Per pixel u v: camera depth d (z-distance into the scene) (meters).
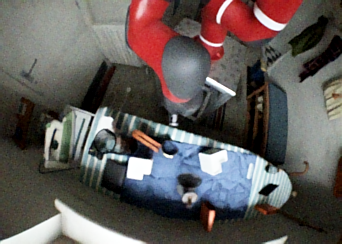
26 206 0.157
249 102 1.495
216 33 0.482
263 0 0.147
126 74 1.551
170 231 0.399
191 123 1.460
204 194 0.478
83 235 0.243
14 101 0.411
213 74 0.614
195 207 0.465
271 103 1.028
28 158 0.402
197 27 0.688
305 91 0.799
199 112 1.339
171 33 0.184
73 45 0.806
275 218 0.549
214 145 0.522
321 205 0.308
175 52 0.171
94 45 1.085
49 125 0.368
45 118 0.678
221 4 0.280
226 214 0.459
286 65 1.121
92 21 0.851
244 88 1.594
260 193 0.463
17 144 0.412
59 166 0.415
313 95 0.681
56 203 0.257
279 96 1.052
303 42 0.645
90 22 0.835
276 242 0.243
